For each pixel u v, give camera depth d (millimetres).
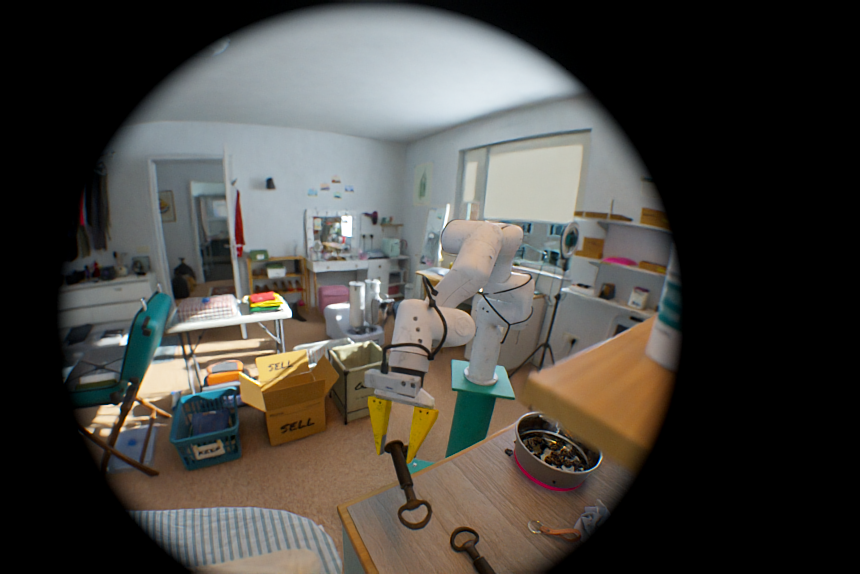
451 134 3237
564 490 514
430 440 1730
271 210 3556
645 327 268
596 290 1964
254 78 1952
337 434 1762
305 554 283
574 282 2237
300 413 1658
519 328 871
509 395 916
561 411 155
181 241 5130
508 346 2406
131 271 3012
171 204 4835
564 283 2320
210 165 4938
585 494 500
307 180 3637
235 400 1661
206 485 1333
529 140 2403
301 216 3756
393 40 1474
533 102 2165
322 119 3031
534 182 2442
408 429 1823
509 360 2489
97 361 1461
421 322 493
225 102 2386
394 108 2658
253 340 3047
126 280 2698
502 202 2800
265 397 1480
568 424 152
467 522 470
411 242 4325
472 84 2002
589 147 1931
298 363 1950
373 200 4155
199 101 2276
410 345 446
